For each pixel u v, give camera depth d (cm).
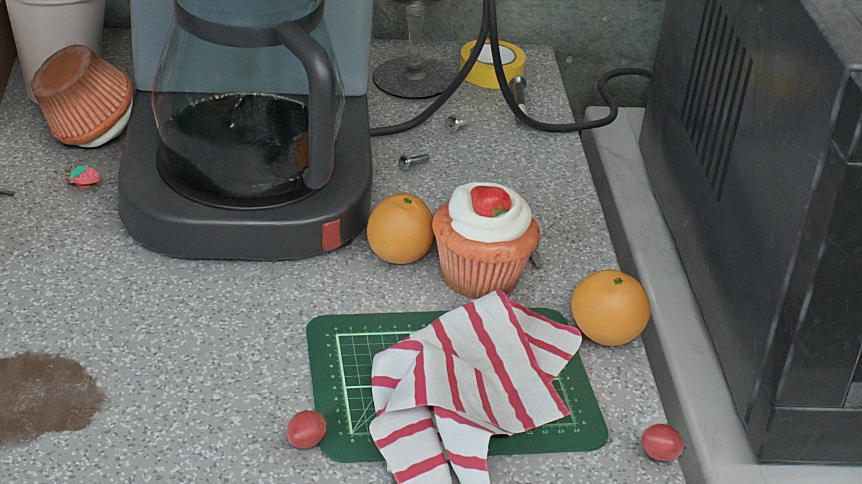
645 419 81.2
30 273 90.1
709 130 95.5
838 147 72.9
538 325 87.7
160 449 76.8
